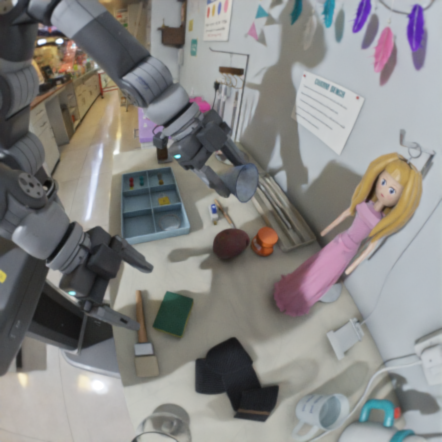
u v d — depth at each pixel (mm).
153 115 252
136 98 232
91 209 1657
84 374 790
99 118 3227
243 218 556
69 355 677
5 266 241
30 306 253
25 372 667
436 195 184
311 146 477
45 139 1716
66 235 193
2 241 273
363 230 201
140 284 403
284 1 342
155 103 245
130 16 2341
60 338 590
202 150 291
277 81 527
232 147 334
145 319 353
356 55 251
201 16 910
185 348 322
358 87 284
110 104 3865
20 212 143
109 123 3029
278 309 384
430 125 165
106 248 222
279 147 615
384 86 226
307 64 390
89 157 2251
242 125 820
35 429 424
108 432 577
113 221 512
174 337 335
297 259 474
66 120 2406
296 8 277
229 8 599
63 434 479
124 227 495
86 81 3223
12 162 249
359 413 200
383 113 252
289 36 400
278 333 348
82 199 1735
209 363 291
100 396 722
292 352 319
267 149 685
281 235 520
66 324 653
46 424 483
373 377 244
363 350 303
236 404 249
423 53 117
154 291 396
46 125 1715
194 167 299
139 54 202
